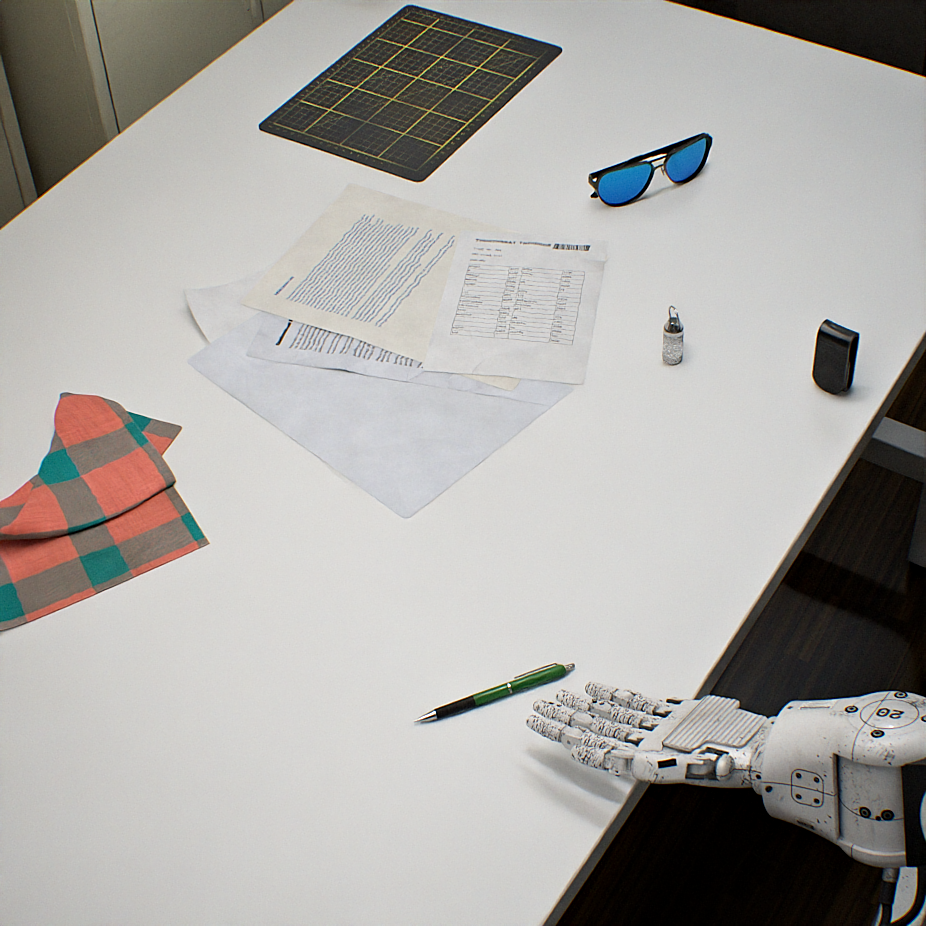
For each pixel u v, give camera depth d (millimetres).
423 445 1431
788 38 1871
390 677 1260
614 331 1524
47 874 1147
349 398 1476
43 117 1930
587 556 1336
